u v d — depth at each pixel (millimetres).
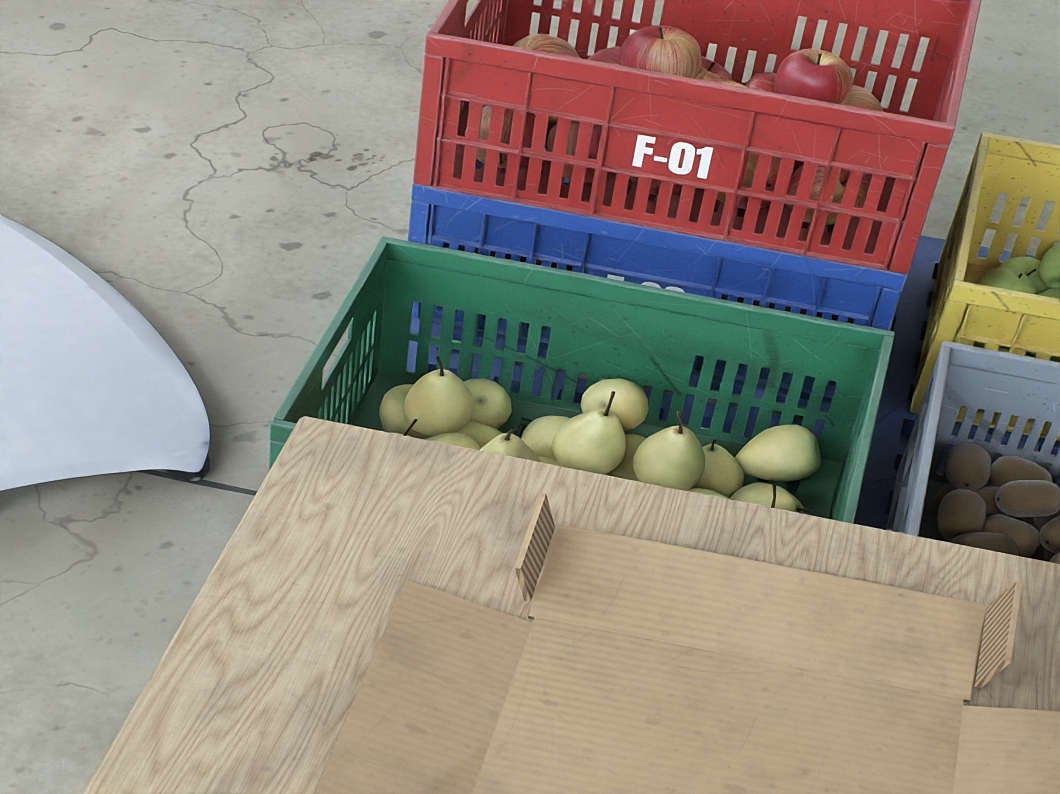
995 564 1473
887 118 2273
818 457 2383
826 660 1375
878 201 2362
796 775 1297
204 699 1307
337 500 1464
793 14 2617
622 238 2466
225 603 1375
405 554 1427
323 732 1295
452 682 1322
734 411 2553
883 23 2599
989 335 2464
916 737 1331
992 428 2555
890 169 2328
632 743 1305
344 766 1248
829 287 2463
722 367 2586
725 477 2345
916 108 2676
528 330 2428
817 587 1412
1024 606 1441
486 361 2477
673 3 2642
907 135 2283
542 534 1403
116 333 2671
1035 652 1407
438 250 2373
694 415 2468
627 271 2509
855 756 1313
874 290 2452
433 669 1325
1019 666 1395
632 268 2505
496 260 2367
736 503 1500
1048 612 1439
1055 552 2276
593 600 1396
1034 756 1313
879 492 2457
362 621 1373
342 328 2264
